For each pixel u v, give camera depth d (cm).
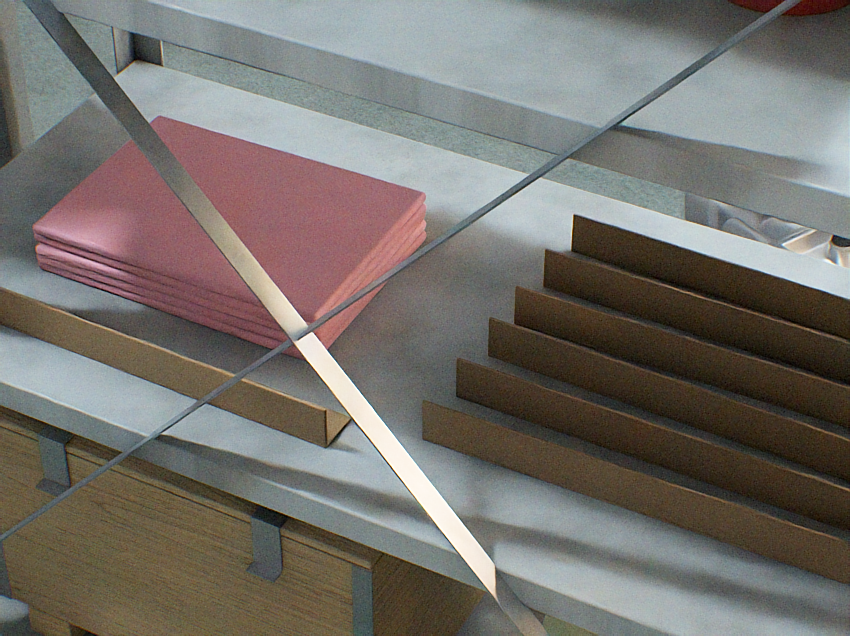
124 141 188.2
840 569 142.2
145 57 199.7
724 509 144.1
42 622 191.1
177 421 150.1
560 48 124.1
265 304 137.5
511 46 124.3
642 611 140.7
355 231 168.3
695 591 142.2
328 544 163.2
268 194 172.6
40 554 184.5
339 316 163.1
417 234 173.8
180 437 155.1
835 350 159.2
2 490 181.5
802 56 123.4
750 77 121.4
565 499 149.7
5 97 205.8
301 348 138.4
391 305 168.4
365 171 184.3
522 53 123.6
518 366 162.0
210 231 136.3
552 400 154.0
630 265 172.0
